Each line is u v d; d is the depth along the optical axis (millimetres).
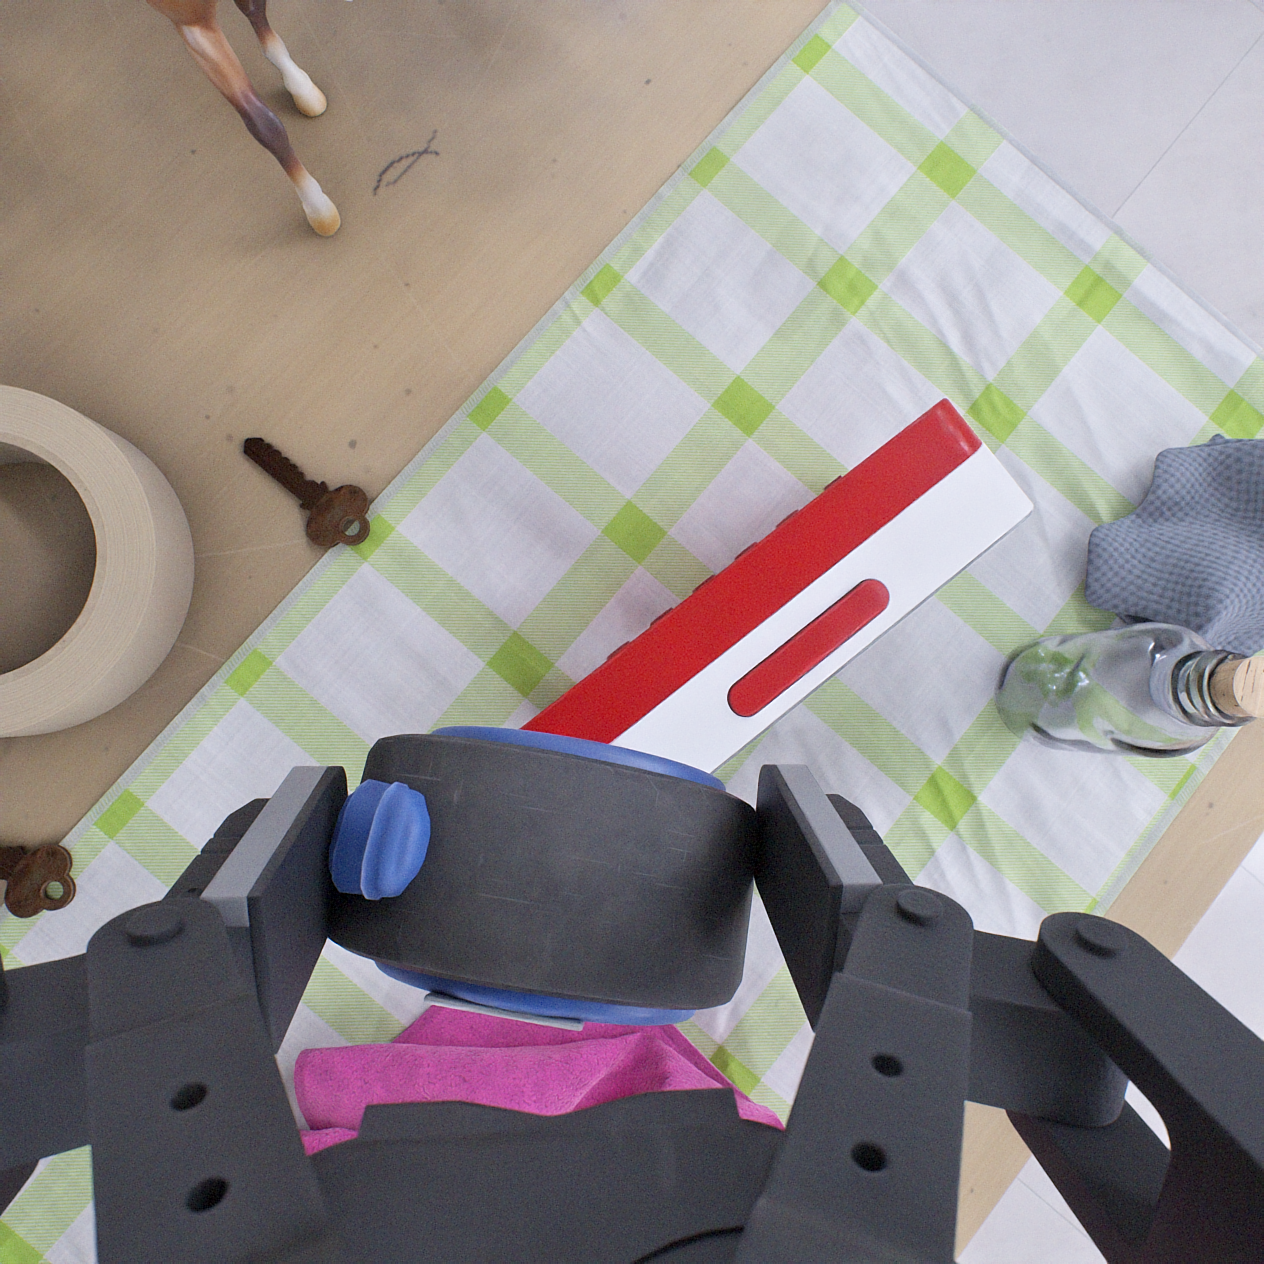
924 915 90
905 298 310
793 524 211
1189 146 1215
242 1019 67
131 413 287
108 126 295
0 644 278
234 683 281
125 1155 55
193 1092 61
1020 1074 89
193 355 290
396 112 303
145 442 287
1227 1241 66
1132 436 311
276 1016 98
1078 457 309
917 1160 57
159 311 291
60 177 292
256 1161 55
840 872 102
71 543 282
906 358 308
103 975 78
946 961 85
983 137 318
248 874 96
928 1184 55
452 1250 55
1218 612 269
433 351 296
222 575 285
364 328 295
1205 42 1232
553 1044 276
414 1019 276
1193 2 1236
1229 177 1215
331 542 285
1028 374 311
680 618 207
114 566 258
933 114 317
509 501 293
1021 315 312
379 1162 62
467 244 301
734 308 305
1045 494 307
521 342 298
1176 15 1232
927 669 298
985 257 313
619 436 298
